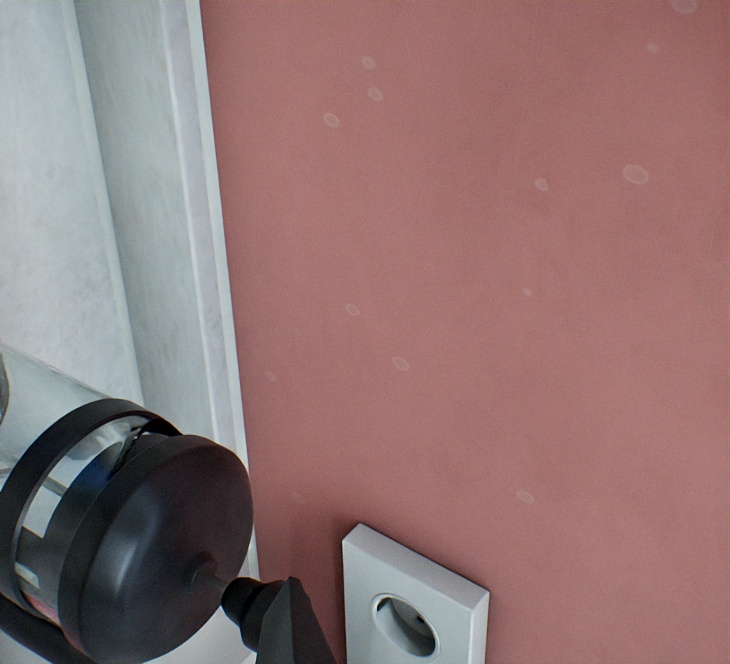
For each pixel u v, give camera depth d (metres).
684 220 0.406
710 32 0.366
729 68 0.368
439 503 0.570
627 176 0.411
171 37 0.495
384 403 0.557
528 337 0.478
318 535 0.651
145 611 0.389
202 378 0.609
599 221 0.428
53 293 0.575
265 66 0.491
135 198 0.564
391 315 0.522
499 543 0.558
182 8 0.494
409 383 0.538
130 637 0.389
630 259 0.428
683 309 0.425
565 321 0.462
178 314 0.592
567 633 0.561
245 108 0.512
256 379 0.611
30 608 0.410
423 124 0.455
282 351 0.585
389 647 0.633
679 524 0.480
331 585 0.670
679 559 0.491
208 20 0.498
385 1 0.436
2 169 0.522
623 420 0.470
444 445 0.546
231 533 0.416
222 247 0.571
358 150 0.483
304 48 0.473
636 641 0.533
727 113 0.376
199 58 0.512
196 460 0.396
